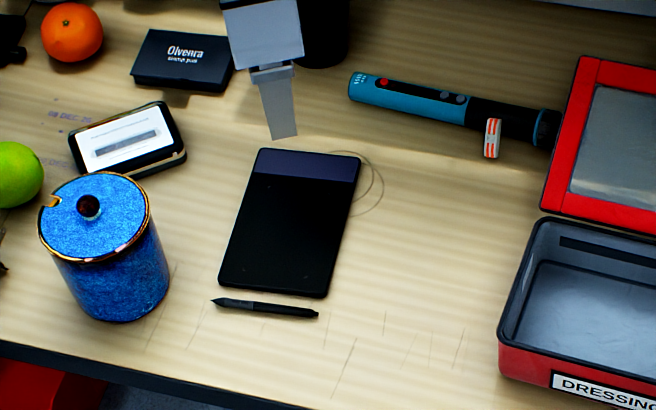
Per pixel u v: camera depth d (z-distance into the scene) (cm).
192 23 132.7
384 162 119.2
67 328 111.0
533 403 102.8
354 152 120.3
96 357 109.0
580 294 108.0
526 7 129.9
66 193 105.4
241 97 125.8
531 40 127.0
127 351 109.1
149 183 120.1
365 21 130.7
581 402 102.5
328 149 120.8
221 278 111.9
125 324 110.8
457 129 120.9
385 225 114.8
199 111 125.1
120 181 105.8
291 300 110.8
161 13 134.0
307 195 116.6
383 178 118.1
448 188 116.7
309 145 121.3
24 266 115.5
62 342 110.2
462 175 117.5
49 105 127.4
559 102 121.8
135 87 127.8
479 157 118.6
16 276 114.9
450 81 124.6
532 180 116.4
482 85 124.0
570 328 106.1
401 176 118.0
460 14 130.1
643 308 106.7
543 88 123.1
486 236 113.1
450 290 110.0
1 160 114.5
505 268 110.9
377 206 116.2
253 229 114.8
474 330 107.4
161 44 128.7
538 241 107.0
